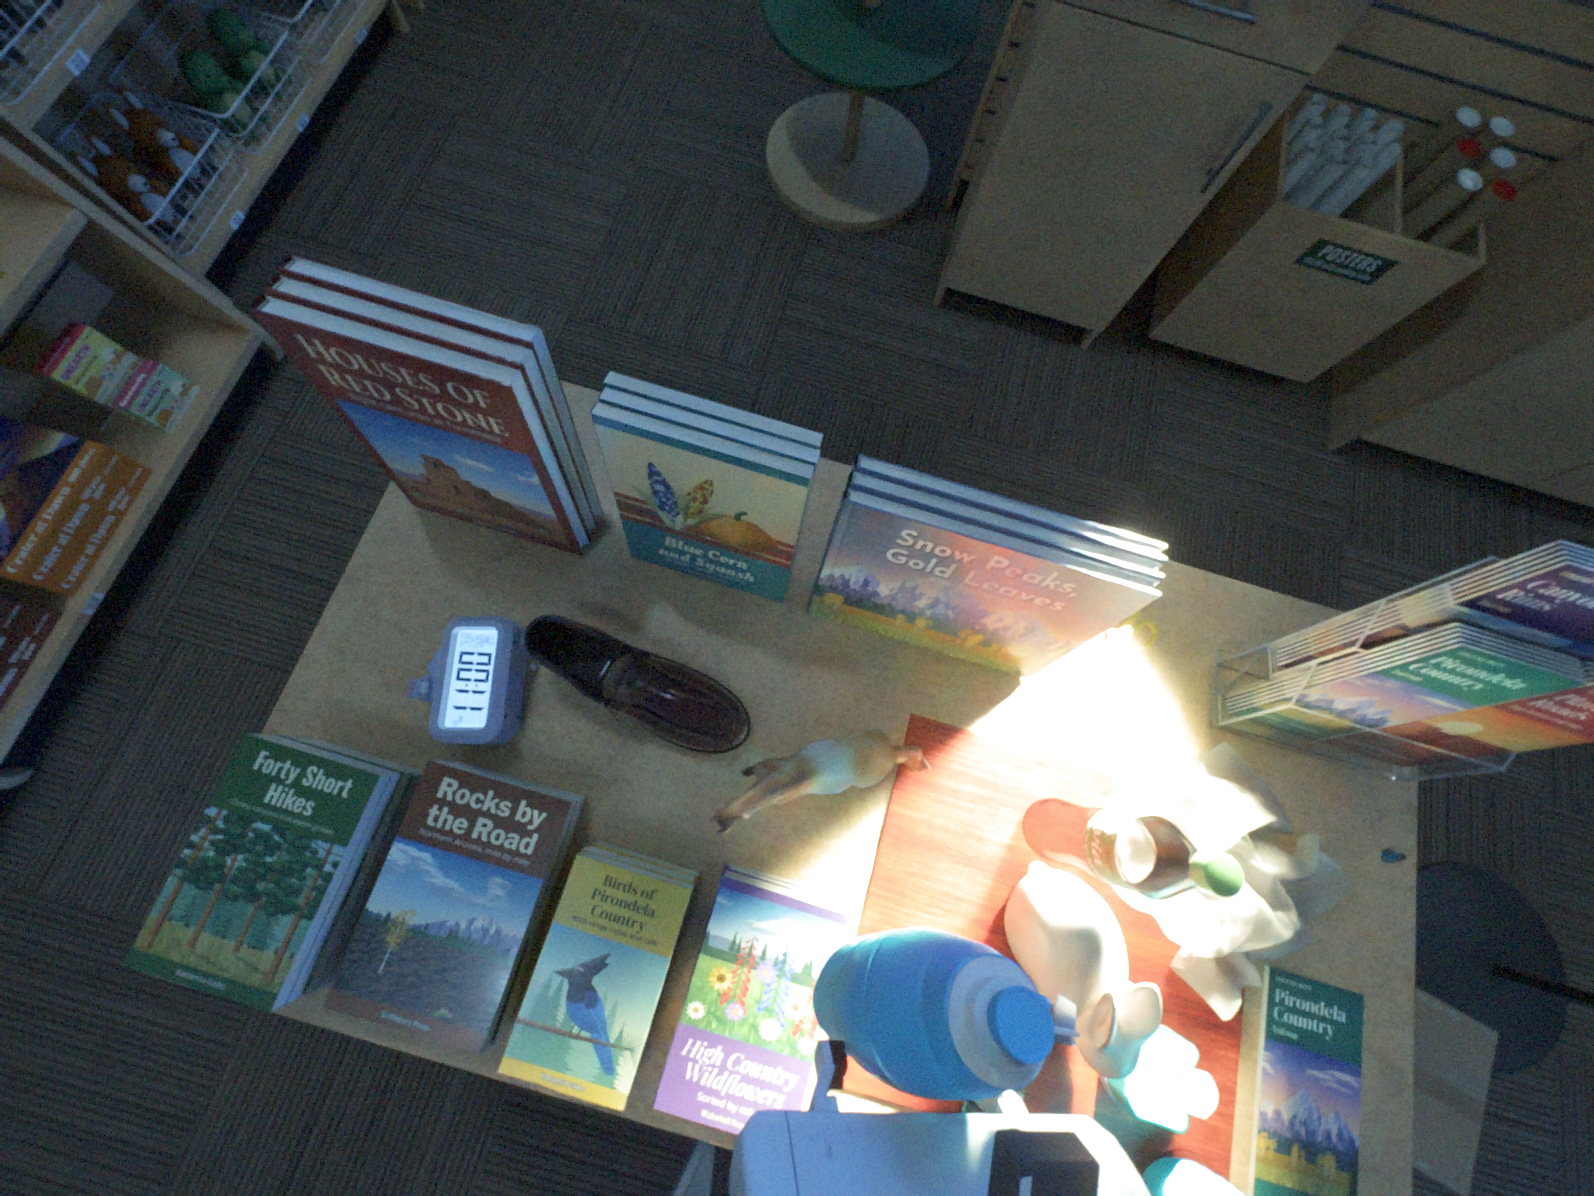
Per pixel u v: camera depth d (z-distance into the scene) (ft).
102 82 4.901
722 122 6.106
